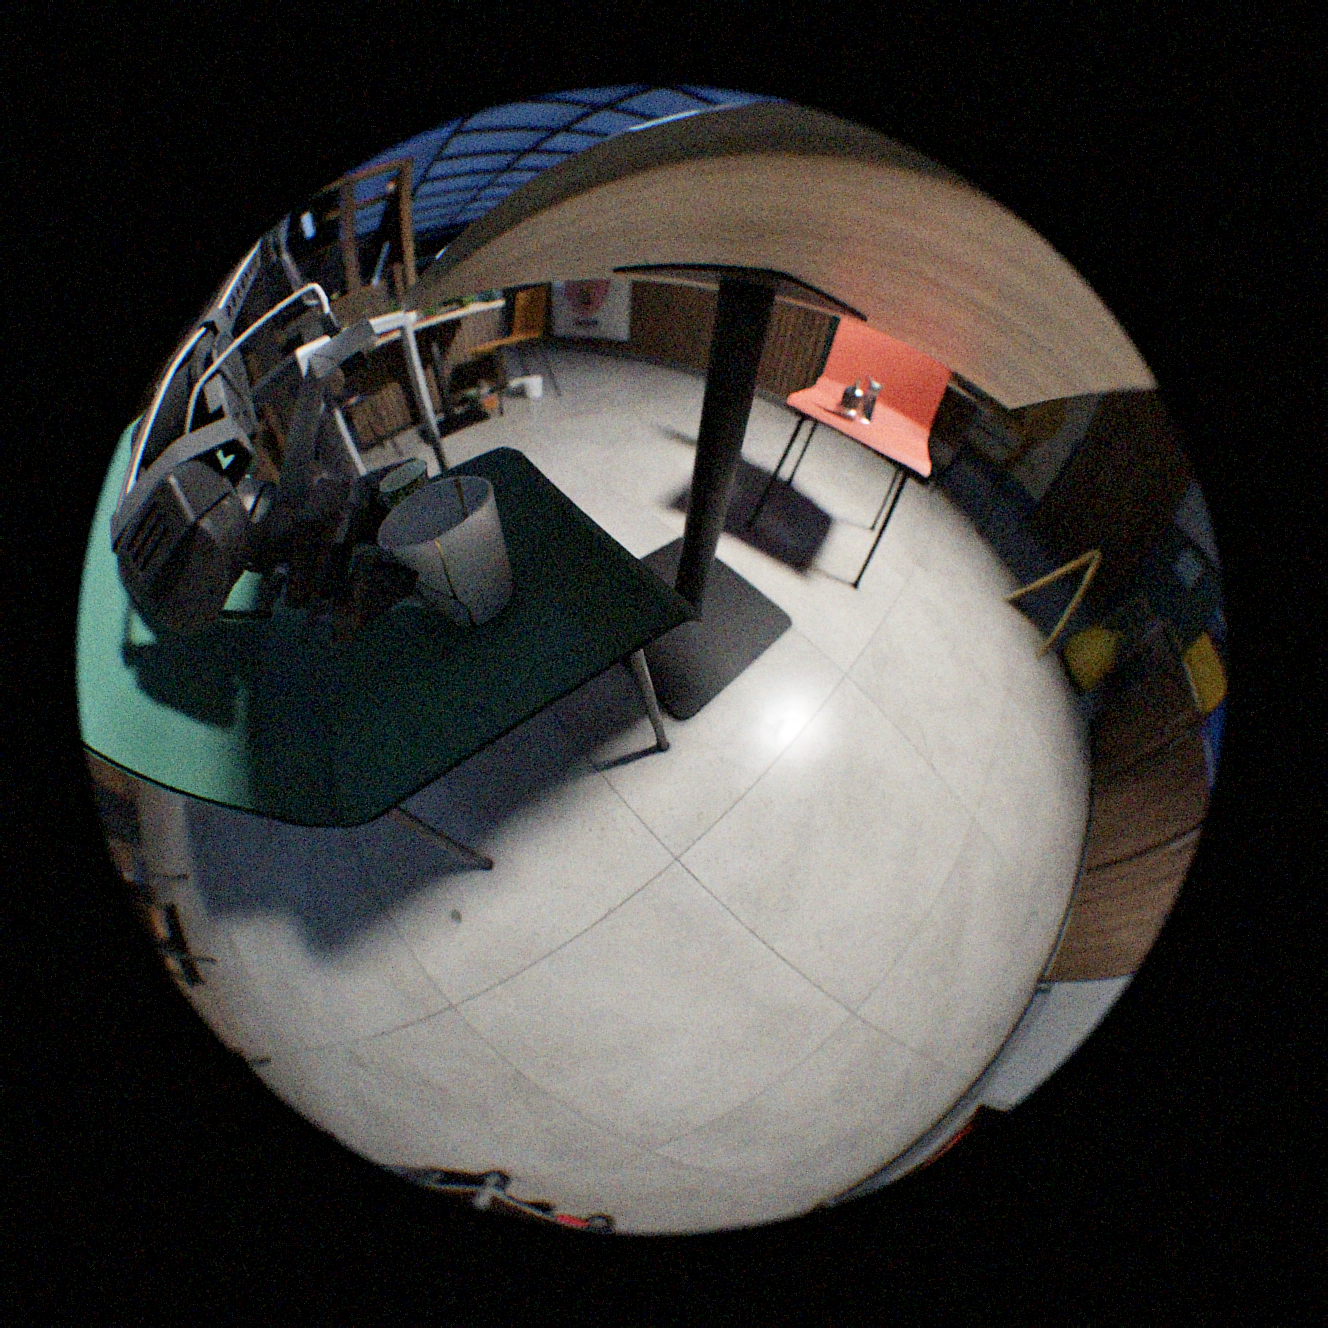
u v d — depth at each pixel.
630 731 0.679
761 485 1.189
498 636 0.247
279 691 0.164
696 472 0.484
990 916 0.408
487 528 0.193
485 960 0.416
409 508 0.196
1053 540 1.482
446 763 0.189
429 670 0.230
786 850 0.566
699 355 1.933
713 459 0.445
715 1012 0.391
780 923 0.489
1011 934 0.348
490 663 0.234
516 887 0.505
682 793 0.621
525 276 0.201
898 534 1.142
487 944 0.436
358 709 0.208
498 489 0.355
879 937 0.449
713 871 0.546
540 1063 0.295
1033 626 0.995
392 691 0.219
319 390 0.073
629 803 0.606
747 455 1.326
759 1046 0.335
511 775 0.615
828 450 1.508
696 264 0.167
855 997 0.376
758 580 0.911
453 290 0.169
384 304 1.094
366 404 1.217
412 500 0.195
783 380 1.653
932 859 0.530
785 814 0.603
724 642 0.780
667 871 0.544
